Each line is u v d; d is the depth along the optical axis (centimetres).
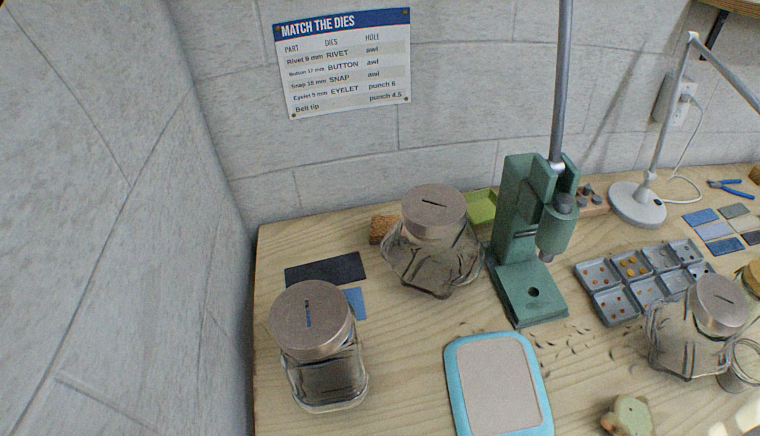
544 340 57.4
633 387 51.5
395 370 53.9
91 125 24.9
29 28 20.2
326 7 47.2
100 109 26.1
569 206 46.0
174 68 41.6
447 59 58.6
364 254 68.5
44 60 21.0
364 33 51.7
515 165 53.4
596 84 68.2
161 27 37.8
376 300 62.0
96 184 25.1
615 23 58.2
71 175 22.3
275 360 54.1
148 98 34.7
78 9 24.5
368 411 49.7
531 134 74.5
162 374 31.4
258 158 62.9
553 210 47.1
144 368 28.4
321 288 42.6
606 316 59.8
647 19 58.3
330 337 38.5
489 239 71.5
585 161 83.6
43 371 17.8
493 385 50.9
